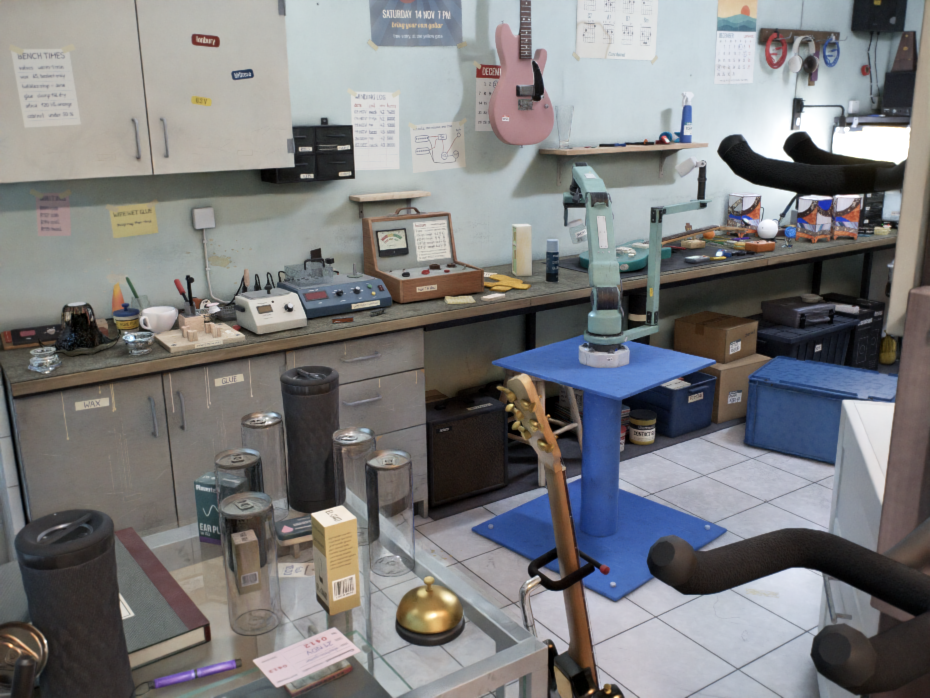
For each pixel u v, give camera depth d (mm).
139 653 965
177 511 2680
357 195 3405
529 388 1296
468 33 3552
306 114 3239
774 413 3792
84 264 2915
